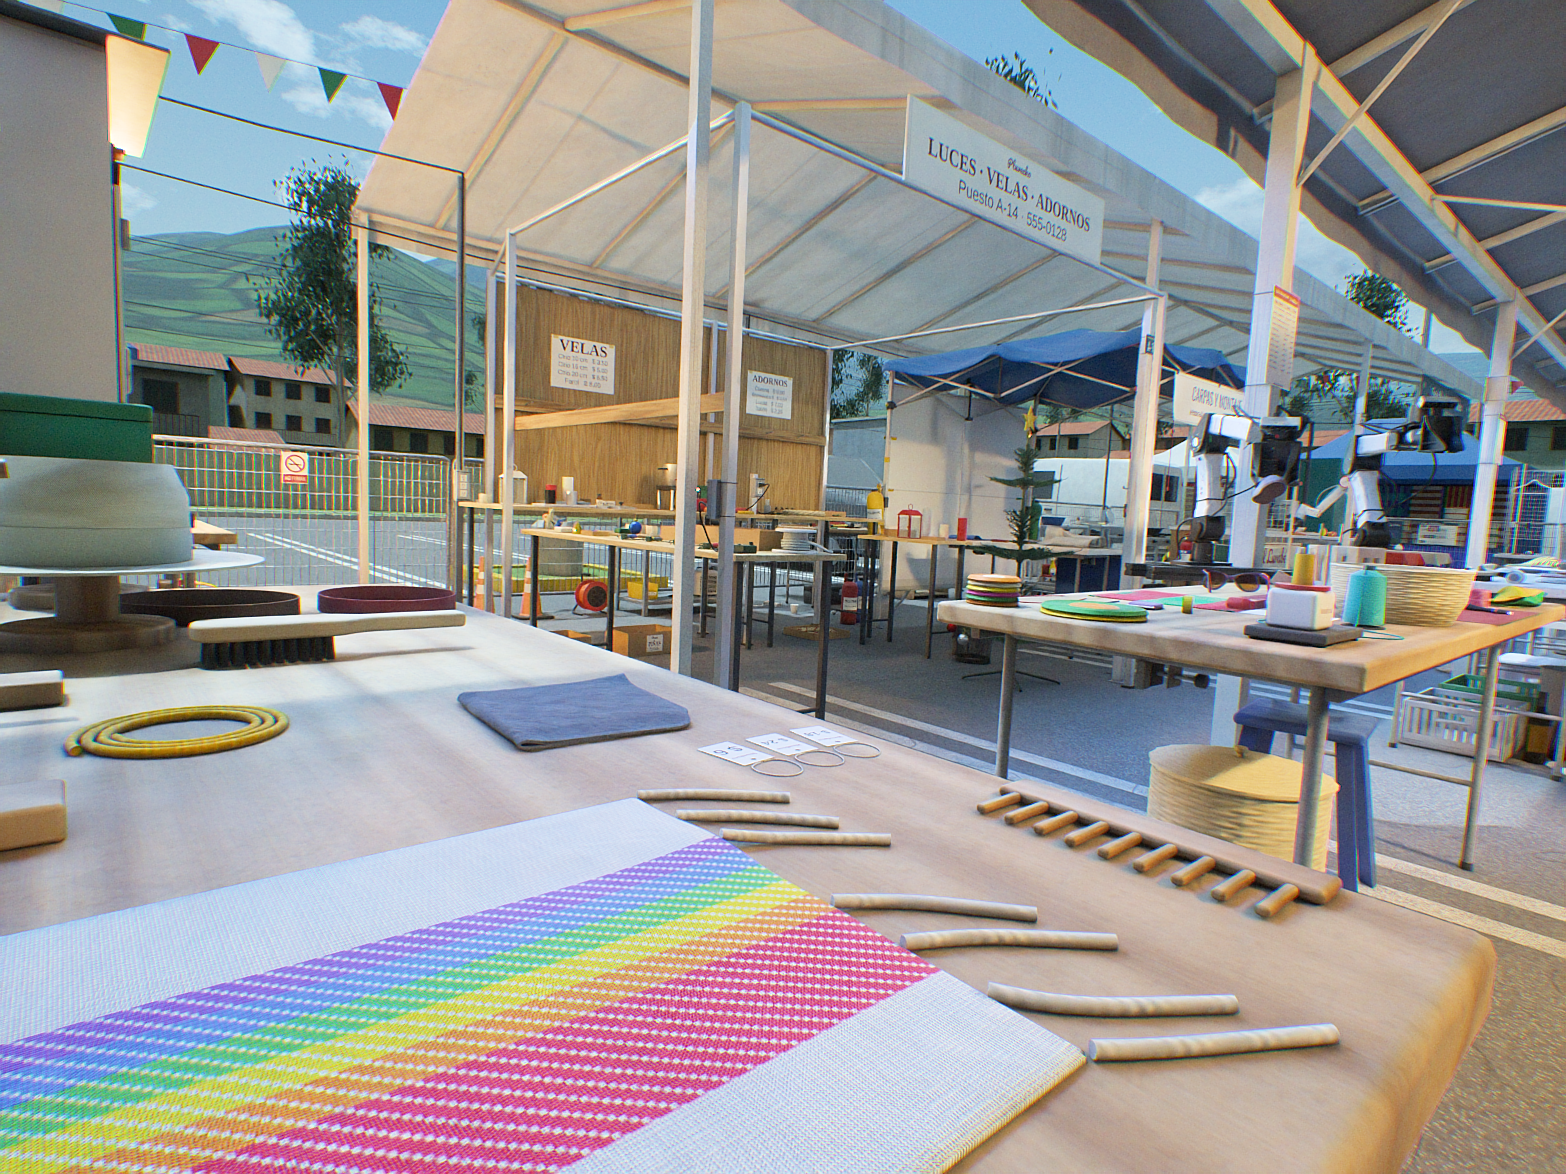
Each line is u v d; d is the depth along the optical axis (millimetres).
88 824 393
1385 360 9640
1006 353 5527
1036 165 3544
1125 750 3368
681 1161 206
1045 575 10173
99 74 1726
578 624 6036
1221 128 2804
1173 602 1762
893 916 340
